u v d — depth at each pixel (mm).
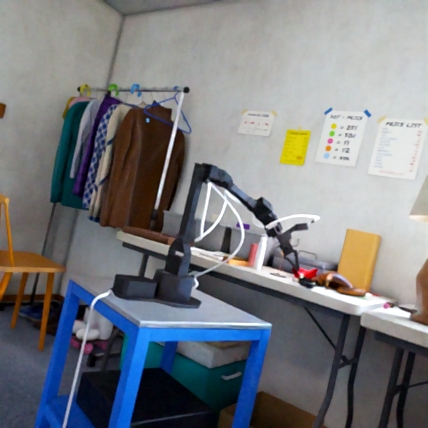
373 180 2022
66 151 2628
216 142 2593
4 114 2696
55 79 2929
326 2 2302
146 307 1172
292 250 1499
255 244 1877
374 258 1881
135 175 2447
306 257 2010
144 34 3120
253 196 2388
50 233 3109
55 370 1363
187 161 2704
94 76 3171
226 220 2469
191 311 1250
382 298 1762
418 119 1946
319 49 2285
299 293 1488
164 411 1242
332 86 2211
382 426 1357
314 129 2234
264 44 2495
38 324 2593
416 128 1944
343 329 1544
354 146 2097
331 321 2039
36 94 2840
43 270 2204
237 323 1233
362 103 2107
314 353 2063
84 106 2675
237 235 2016
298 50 2358
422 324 1242
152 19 3093
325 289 1589
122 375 1040
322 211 2144
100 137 2421
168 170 2588
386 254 1940
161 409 1250
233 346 1871
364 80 2118
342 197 2096
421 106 1946
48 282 2295
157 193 2412
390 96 2033
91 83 3161
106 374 1405
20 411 1658
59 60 2928
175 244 1361
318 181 2180
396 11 2076
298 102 2311
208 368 1743
